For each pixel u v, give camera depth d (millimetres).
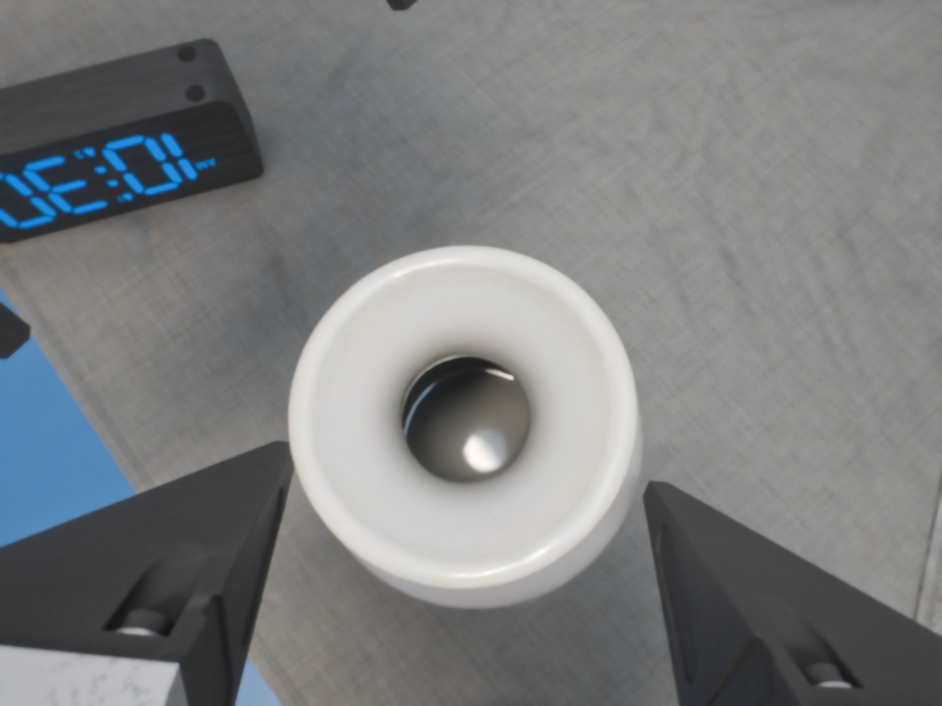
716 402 356
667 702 314
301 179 385
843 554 336
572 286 73
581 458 71
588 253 377
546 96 405
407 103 401
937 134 408
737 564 113
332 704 310
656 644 321
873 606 105
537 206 384
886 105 412
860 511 342
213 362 353
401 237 376
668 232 383
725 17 427
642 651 320
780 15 429
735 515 340
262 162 387
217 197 380
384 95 402
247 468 122
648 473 344
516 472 81
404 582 123
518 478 79
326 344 74
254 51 408
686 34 422
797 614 101
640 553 333
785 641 98
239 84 401
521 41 416
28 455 338
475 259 75
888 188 396
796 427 353
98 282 364
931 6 436
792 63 419
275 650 315
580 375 74
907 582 333
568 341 75
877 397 359
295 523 332
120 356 352
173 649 76
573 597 326
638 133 400
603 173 392
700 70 414
